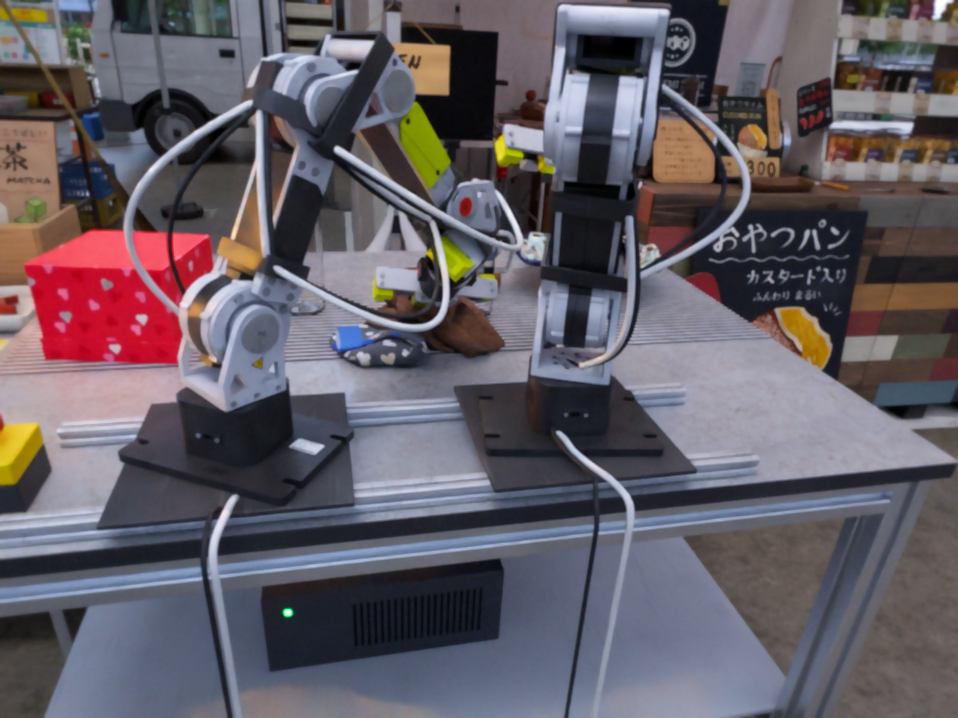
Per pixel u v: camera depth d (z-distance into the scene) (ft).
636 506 2.152
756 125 6.366
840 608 2.749
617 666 3.375
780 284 6.177
